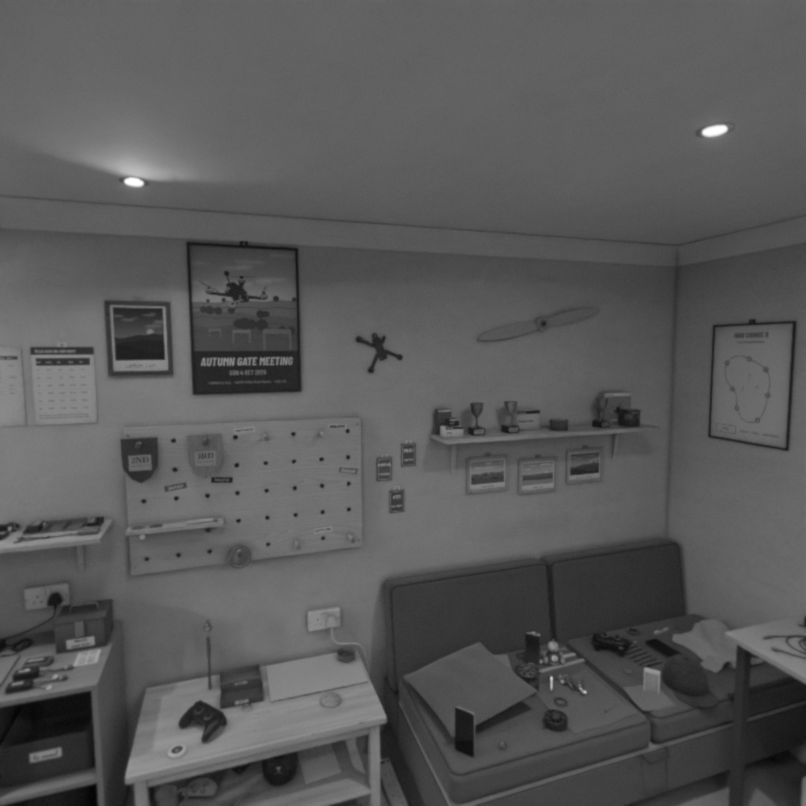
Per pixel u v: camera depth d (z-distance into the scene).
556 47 0.978
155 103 1.190
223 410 2.263
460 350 2.590
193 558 2.236
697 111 1.245
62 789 1.772
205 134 1.361
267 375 2.304
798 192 1.897
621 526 2.995
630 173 1.682
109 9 0.863
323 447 2.374
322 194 1.889
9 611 2.071
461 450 2.637
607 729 2.012
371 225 2.325
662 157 1.543
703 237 2.654
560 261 2.728
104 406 2.117
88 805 1.904
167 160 1.545
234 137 1.381
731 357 2.660
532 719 2.063
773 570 2.498
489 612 2.588
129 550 2.190
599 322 2.835
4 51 0.981
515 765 1.867
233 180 1.729
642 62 1.031
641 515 3.034
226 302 2.225
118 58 1.007
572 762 1.944
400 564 2.583
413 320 2.501
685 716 2.110
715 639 2.574
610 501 2.956
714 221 2.322
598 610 2.782
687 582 2.973
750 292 2.559
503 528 2.751
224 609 2.333
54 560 2.106
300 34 0.934
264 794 2.072
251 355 2.275
